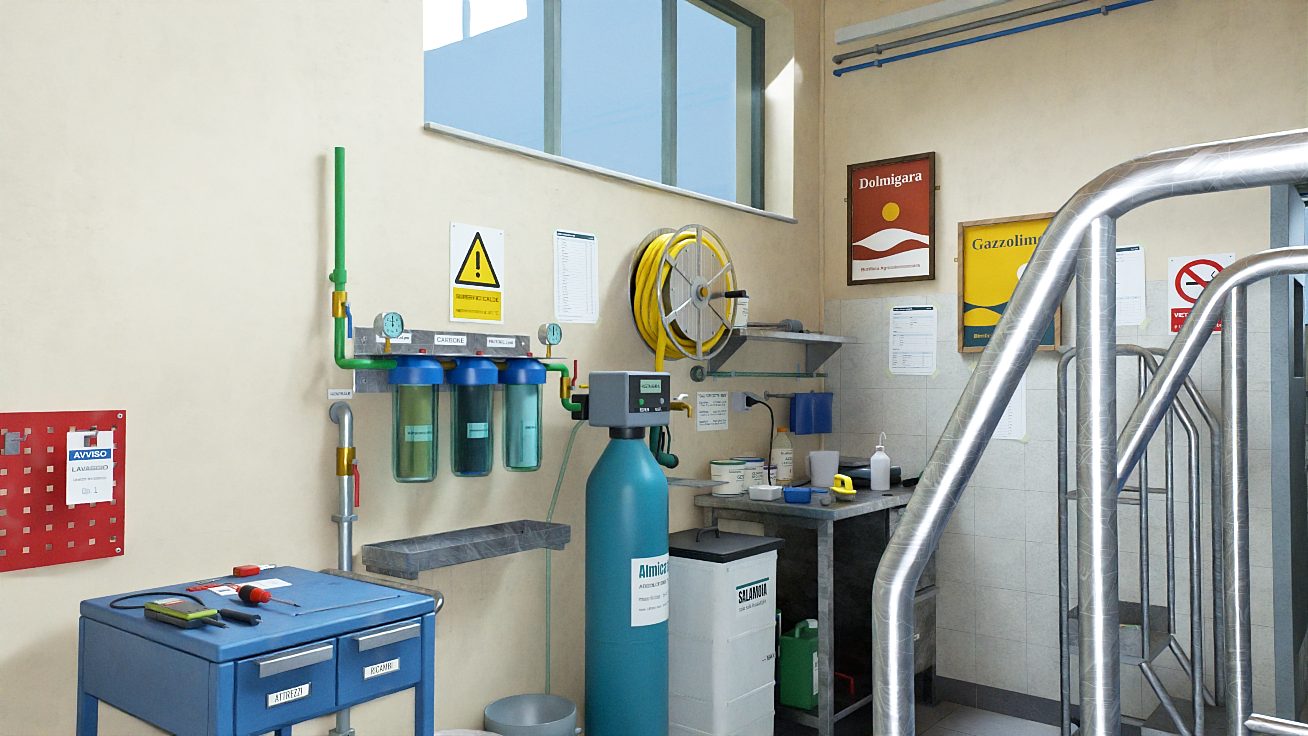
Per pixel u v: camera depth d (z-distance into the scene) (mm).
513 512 2860
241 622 1706
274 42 2274
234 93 2196
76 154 1942
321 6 2372
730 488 3519
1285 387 3251
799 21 4215
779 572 3874
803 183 4239
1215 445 3320
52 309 1905
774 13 4200
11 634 1851
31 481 1859
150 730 2048
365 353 2401
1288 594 3243
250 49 2227
